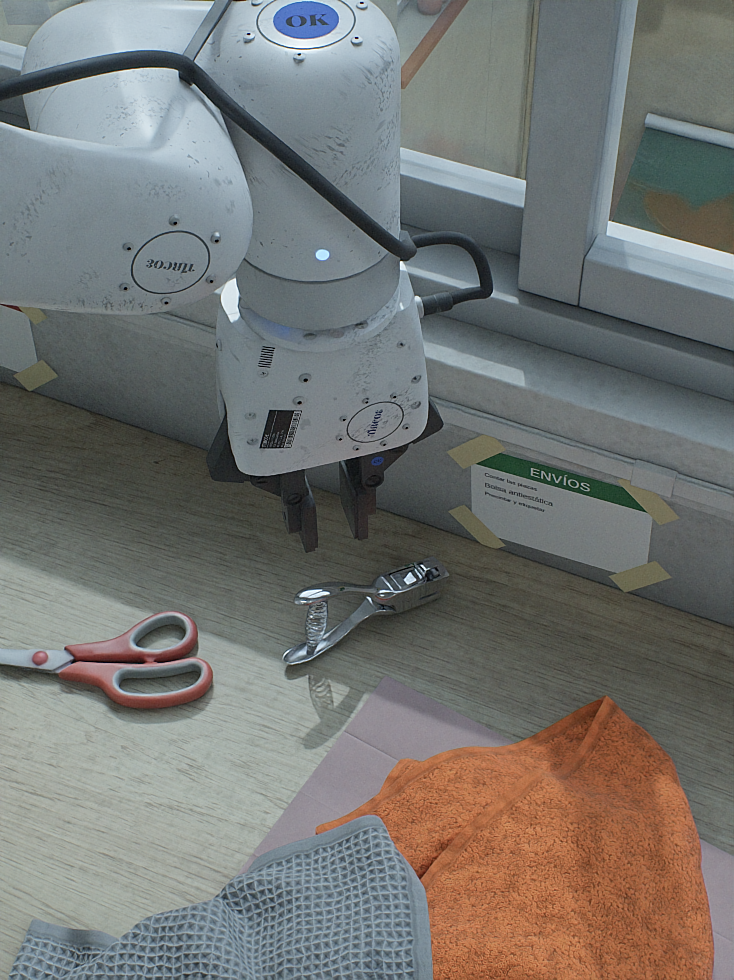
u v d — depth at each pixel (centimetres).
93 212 55.5
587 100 89.8
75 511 117.3
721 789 101.5
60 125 59.4
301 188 63.8
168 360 115.2
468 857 93.4
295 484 80.6
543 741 103.3
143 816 100.8
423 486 113.2
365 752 103.5
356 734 104.4
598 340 101.3
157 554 114.6
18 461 120.6
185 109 58.9
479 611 110.9
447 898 92.3
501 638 109.4
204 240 57.9
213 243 58.1
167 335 113.2
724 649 108.6
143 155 55.8
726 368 98.5
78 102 59.3
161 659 107.7
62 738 104.6
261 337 71.5
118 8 62.5
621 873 92.5
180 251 57.8
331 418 76.1
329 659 108.4
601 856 92.7
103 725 105.2
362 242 66.8
